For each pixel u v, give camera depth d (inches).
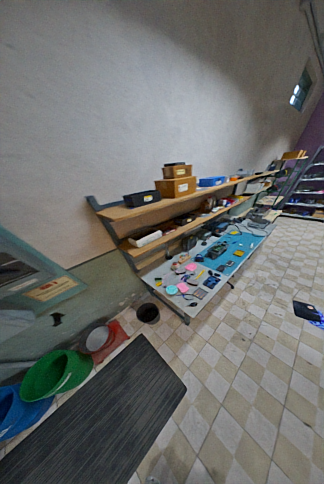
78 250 30.44
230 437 30.78
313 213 123.33
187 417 33.80
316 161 102.04
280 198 120.07
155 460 29.19
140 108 24.39
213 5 23.80
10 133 16.58
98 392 39.09
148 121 26.41
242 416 33.16
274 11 32.70
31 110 16.74
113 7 16.90
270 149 77.72
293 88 58.84
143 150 28.68
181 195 32.07
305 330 48.06
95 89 19.47
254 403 34.75
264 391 36.38
